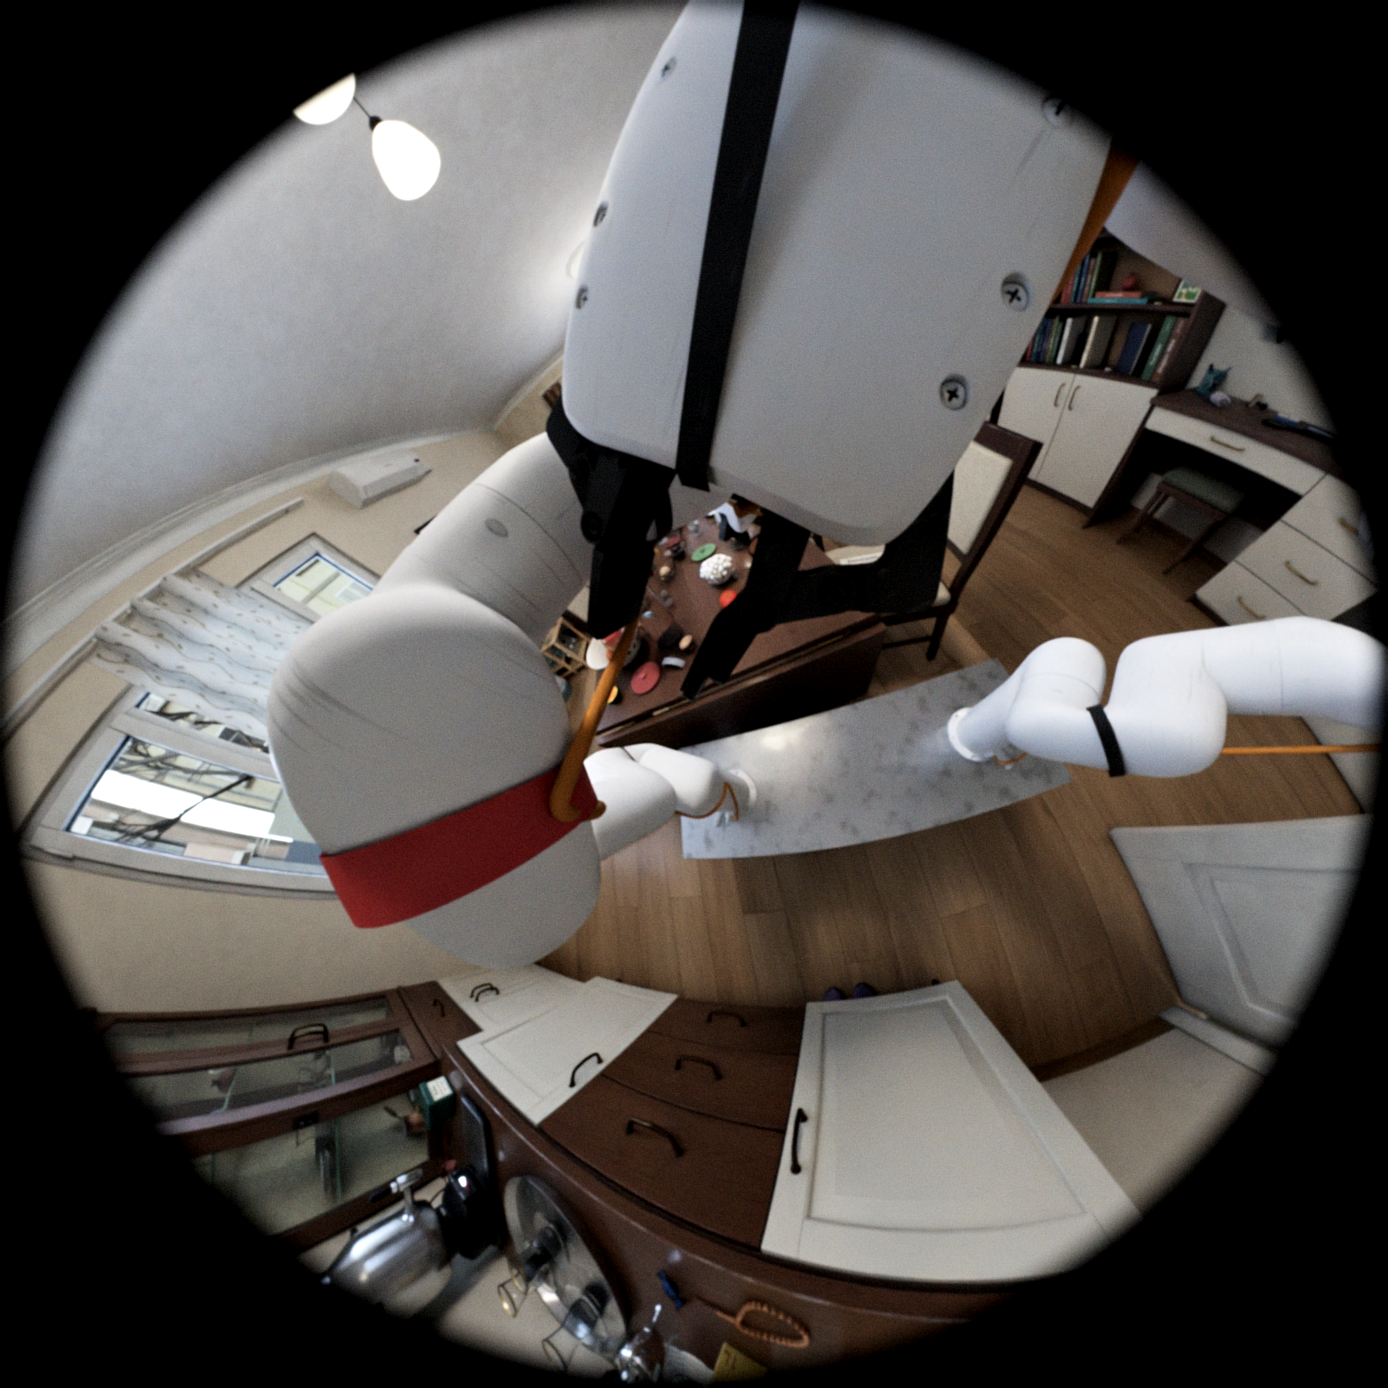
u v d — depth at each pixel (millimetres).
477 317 776
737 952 797
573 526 101
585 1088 284
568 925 94
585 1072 333
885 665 1057
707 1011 586
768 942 771
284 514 563
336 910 495
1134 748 79
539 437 84
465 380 1290
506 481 79
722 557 688
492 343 1111
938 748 414
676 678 650
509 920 65
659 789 289
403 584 64
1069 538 682
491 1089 228
